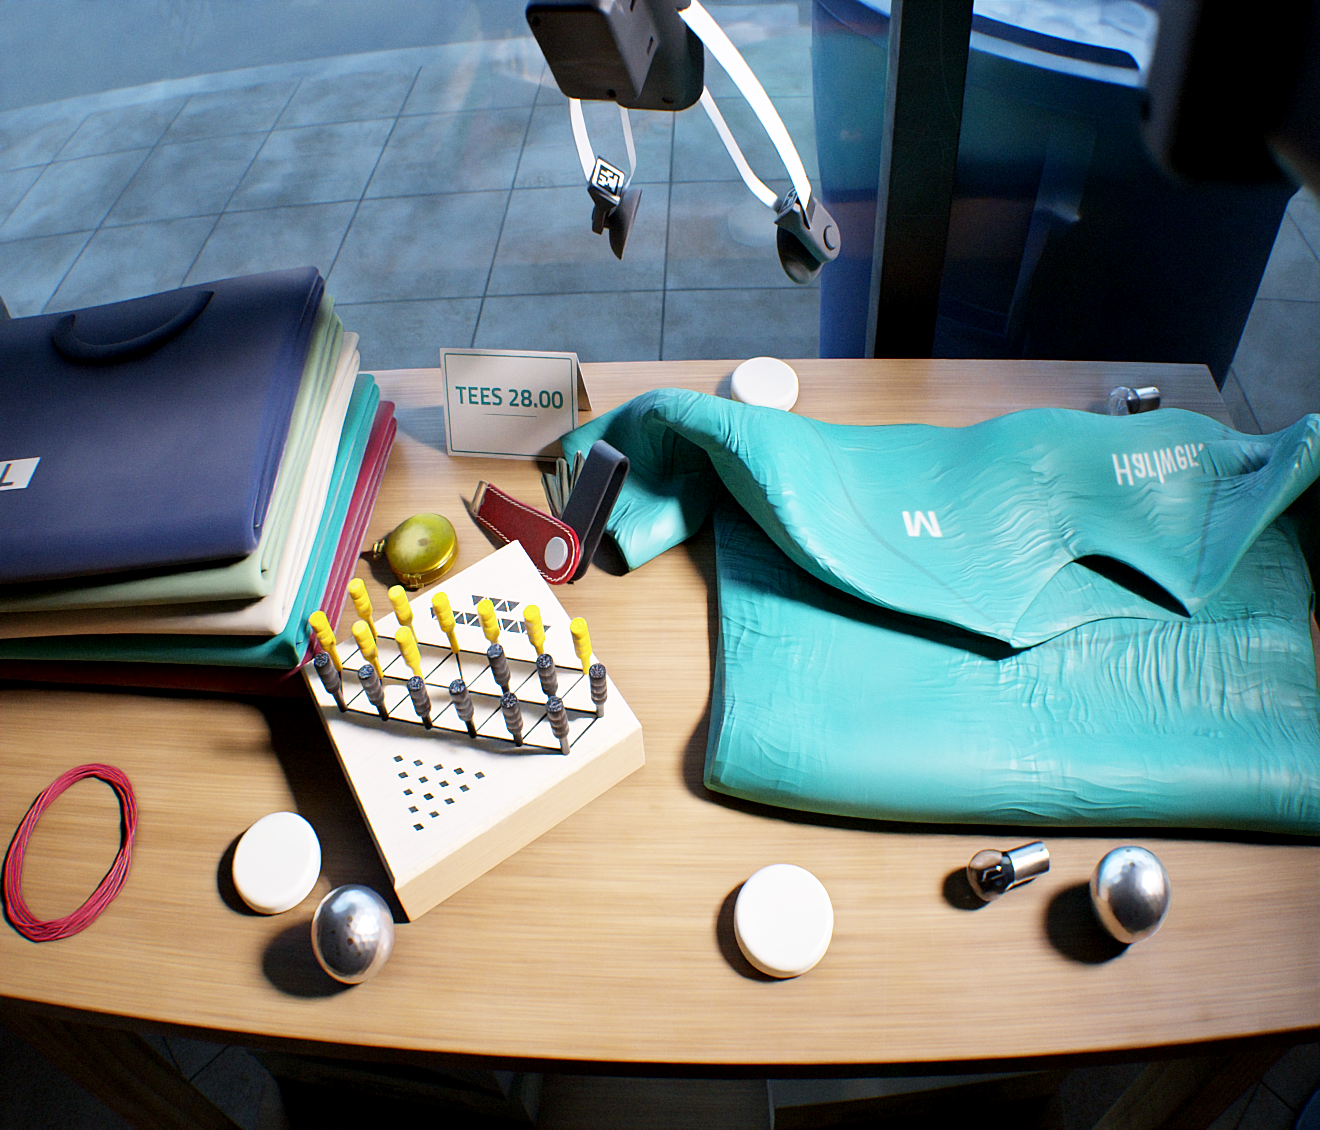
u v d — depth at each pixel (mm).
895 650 586
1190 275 989
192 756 586
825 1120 939
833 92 1114
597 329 2077
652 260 2218
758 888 505
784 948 485
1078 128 885
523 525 659
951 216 1032
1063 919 495
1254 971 466
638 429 680
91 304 2301
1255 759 505
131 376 594
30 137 2980
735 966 494
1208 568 584
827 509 636
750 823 542
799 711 559
